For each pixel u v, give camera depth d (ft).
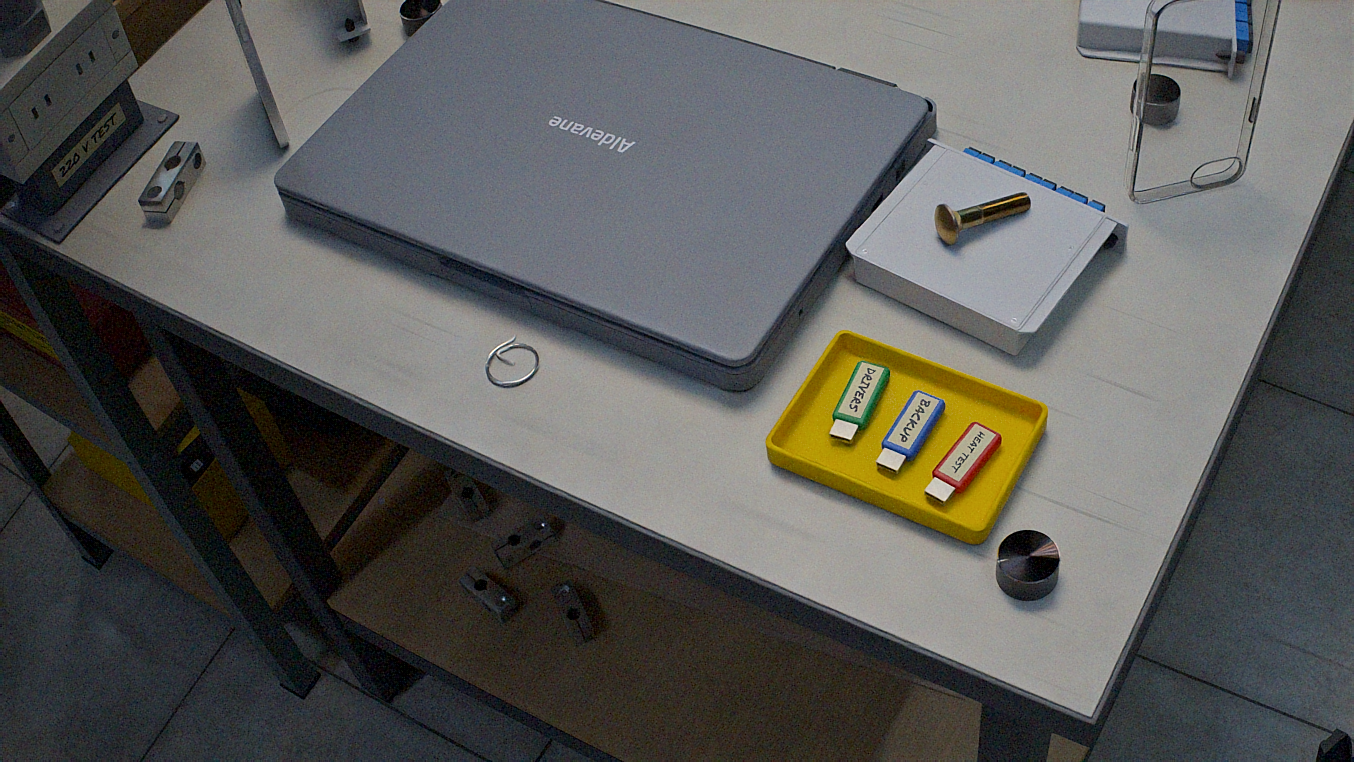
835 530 2.410
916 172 2.780
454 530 4.486
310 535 4.149
